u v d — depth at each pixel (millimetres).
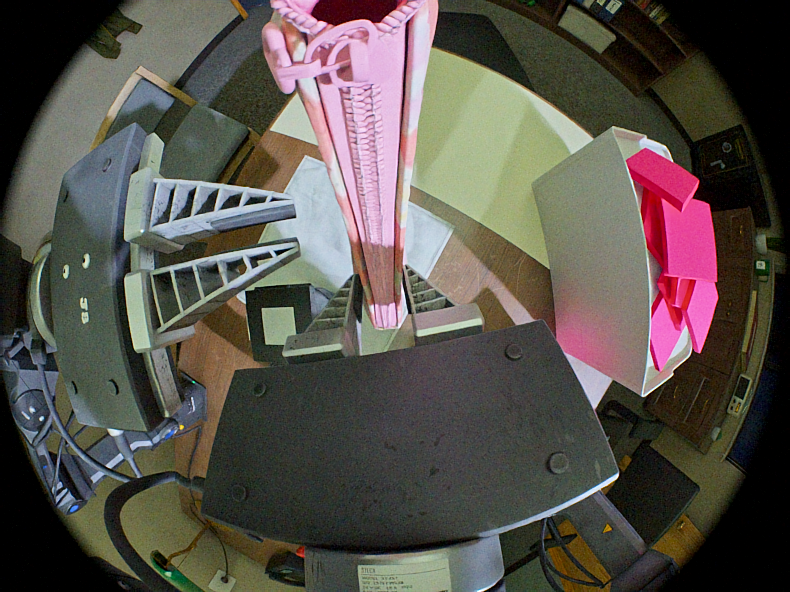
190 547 290
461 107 325
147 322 56
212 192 73
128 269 60
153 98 425
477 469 52
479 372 75
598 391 355
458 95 323
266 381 86
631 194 142
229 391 84
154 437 247
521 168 330
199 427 404
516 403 64
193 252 1167
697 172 711
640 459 481
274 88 1044
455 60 313
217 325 388
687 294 116
